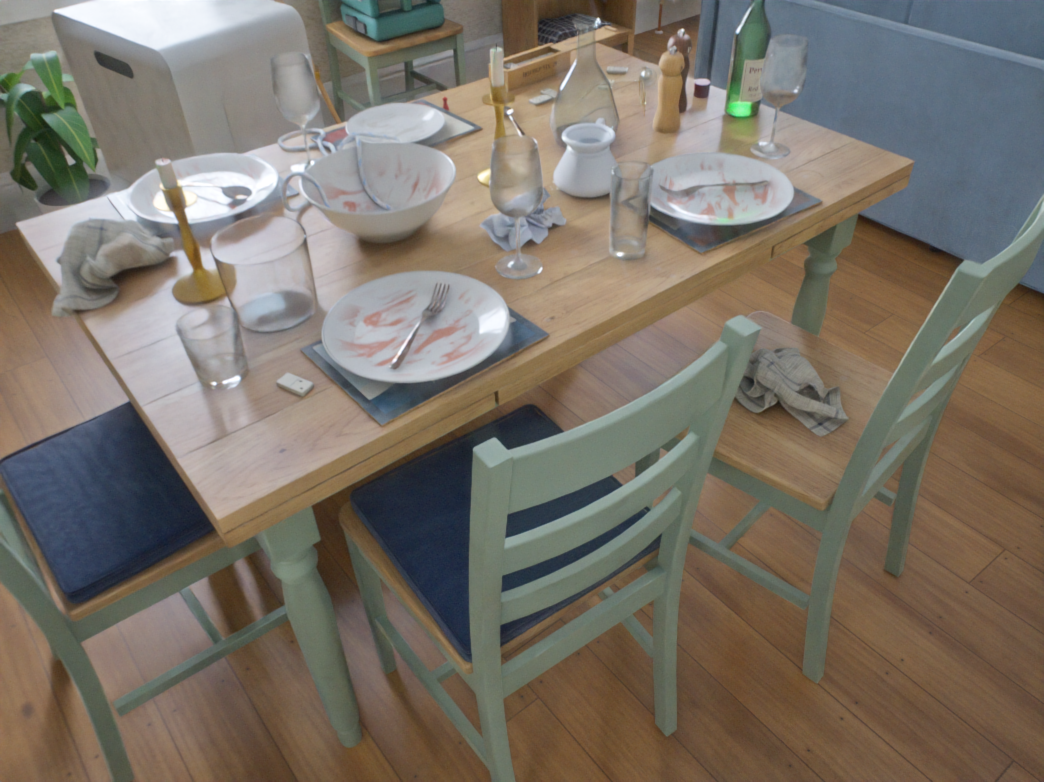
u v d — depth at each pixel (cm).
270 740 157.5
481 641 106.5
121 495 137.9
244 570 187.3
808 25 267.9
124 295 134.3
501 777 129.6
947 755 152.1
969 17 241.5
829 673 164.7
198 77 192.5
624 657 168.4
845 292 261.7
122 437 148.5
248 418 111.5
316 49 343.3
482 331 122.2
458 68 330.3
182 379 118.0
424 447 215.1
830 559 143.4
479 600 100.1
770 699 160.9
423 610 123.6
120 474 141.9
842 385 158.8
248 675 167.8
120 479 141.0
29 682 168.2
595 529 101.6
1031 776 149.0
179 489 139.1
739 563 161.1
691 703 160.7
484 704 118.1
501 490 84.1
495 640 108.0
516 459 84.3
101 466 143.4
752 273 271.2
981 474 202.9
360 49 306.2
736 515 195.3
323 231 147.9
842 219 155.6
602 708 160.4
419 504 134.8
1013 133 233.1
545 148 170.6
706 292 139.3
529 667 120.6
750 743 154.6
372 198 151.0
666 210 145.0
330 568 187.0
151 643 174.0
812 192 153.6
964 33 244.4
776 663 166.6
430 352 119.3
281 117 213.1
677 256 138.6
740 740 155.0
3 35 276.4
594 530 101.6
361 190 151.2
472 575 98.4
